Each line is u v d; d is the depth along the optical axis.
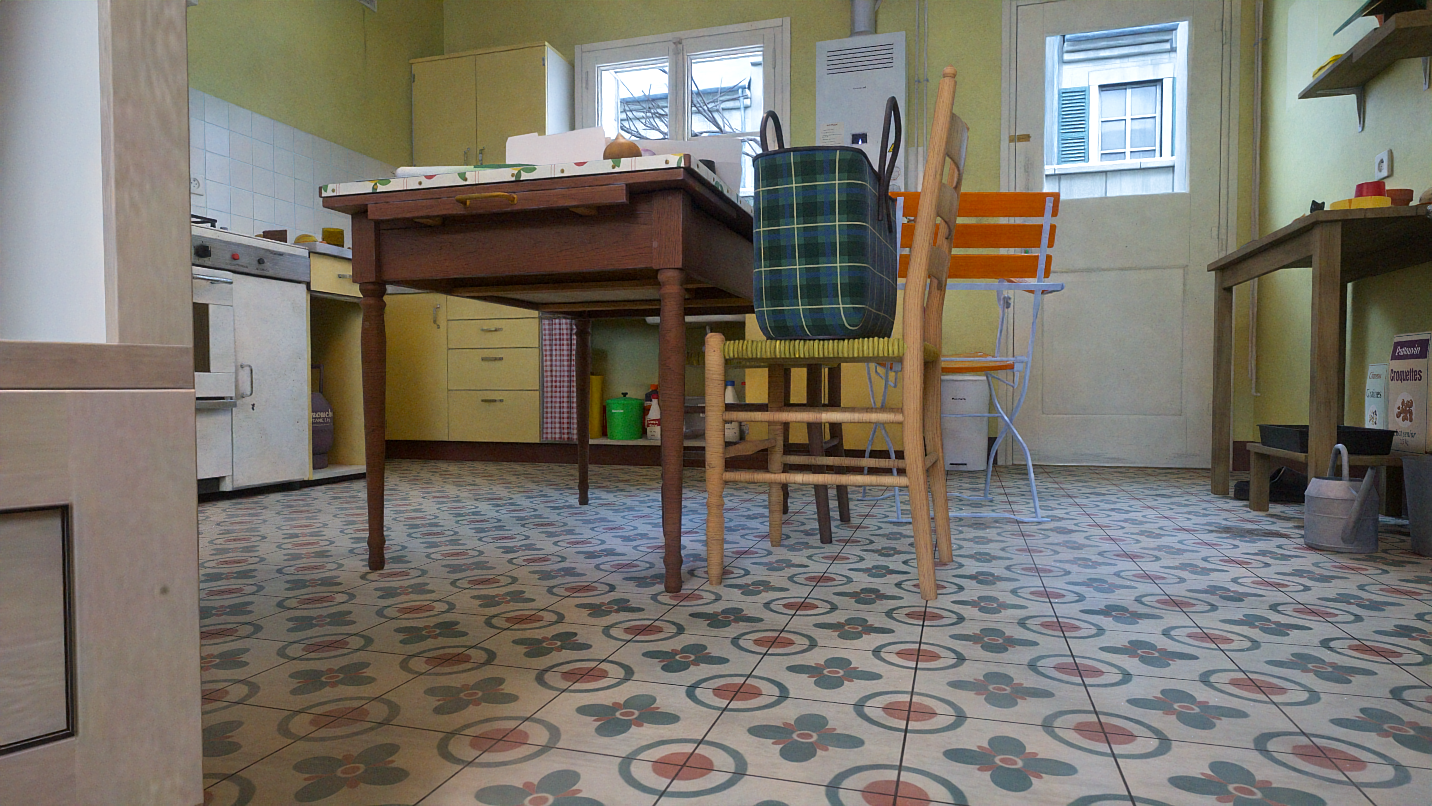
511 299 2.137
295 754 0.814
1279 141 3.249
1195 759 0.801
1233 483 3.078
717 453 1.487
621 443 3.764
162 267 0.463
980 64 3.792
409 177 1.502
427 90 4.296
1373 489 1.794
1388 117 2.418
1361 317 2.570
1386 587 1.485
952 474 3.402
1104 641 1.172
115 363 0.447
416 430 4.061
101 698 0.428
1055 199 2.166
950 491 2.850
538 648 1.143
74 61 0.553
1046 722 0.889
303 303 2.889
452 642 1.170
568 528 2.112
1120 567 1.651
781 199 1.430
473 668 1.062
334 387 3.356
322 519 2.261
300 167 3.624
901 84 3.666
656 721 0.893
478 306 3.938
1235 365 3.528
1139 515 2.316
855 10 3.786
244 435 2.656
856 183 1.394
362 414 3.320
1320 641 1.171
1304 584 1.508
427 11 4.472
